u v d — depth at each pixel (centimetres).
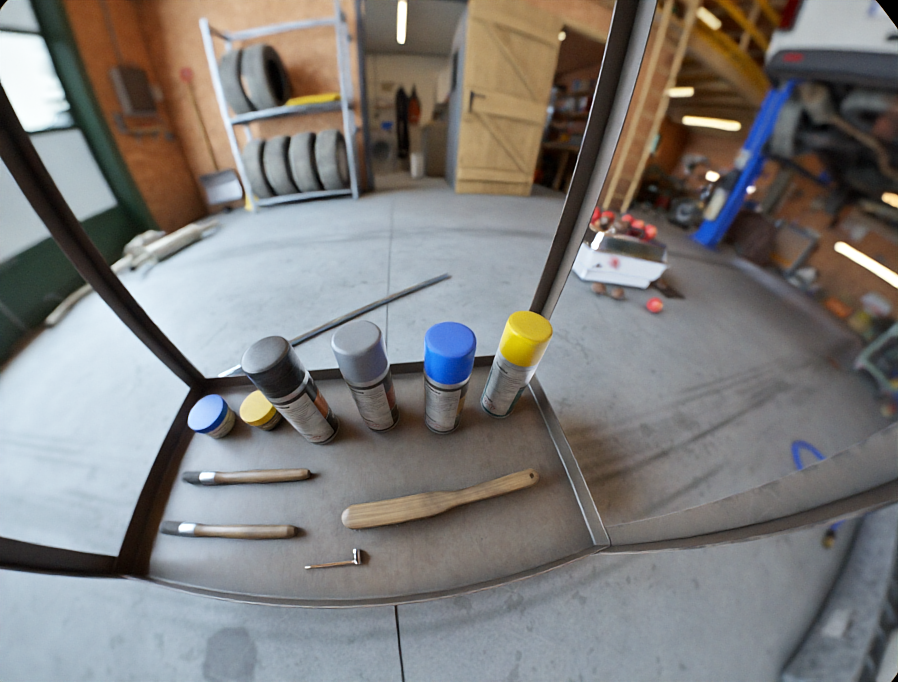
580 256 105.6
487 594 30.8
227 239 146.3
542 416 41.8
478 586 22.4
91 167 86.2
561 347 74.4
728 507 11.5
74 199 80.3
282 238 139.2
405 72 325.9
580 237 28.3
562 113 353.0
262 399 35.4
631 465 46.6
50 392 42.7
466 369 26.8
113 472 33.7
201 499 26.6
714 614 22.1
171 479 27.4
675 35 116.9
